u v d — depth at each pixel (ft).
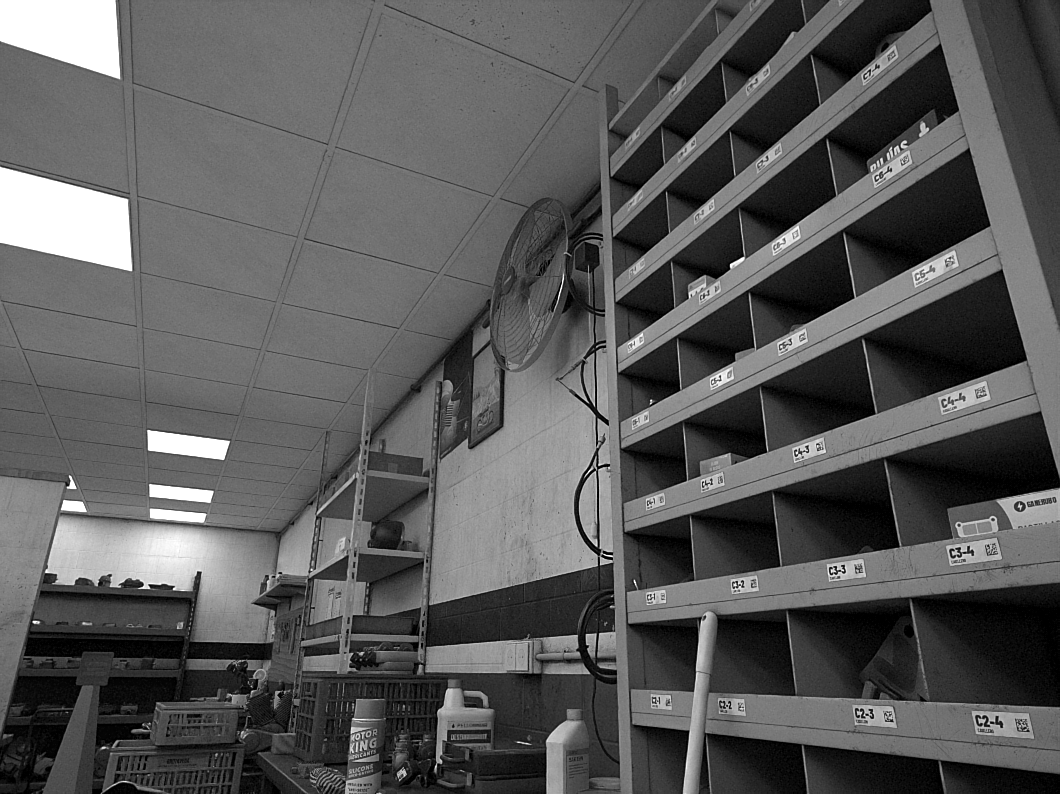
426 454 12.623
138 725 24.983
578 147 7.676
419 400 13.654
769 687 4.102
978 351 3.464
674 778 4.396
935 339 3.346
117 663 24.484
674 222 5.053
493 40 6.386
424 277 10.239
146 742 10.084
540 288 7.557
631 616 4.575
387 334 11.975
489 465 9.833
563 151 7.738
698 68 4.979
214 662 26.649
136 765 9.093
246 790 18.466
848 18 3.772
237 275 10.235
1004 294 2.947
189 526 27.770
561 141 7.593
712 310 4.364
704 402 4.280
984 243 2.850
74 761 17.601
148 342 12.372
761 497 3.820
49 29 6.297
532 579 8.060
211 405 15.292
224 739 9.475
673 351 4.893
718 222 4.489
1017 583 2.520
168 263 9.951
